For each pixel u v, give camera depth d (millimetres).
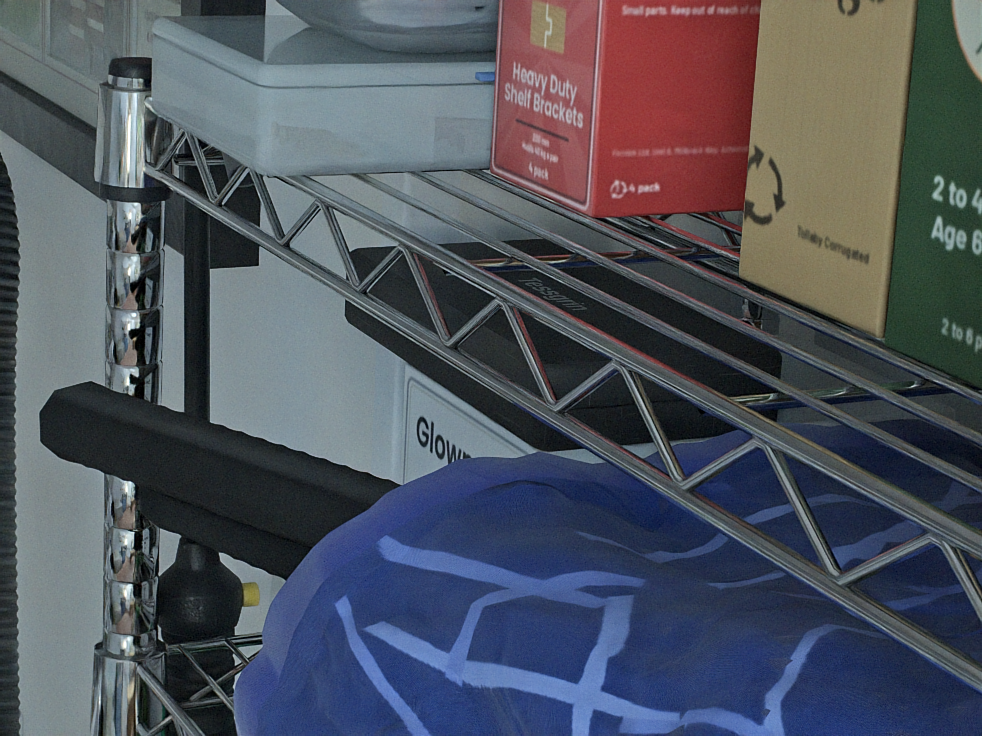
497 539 758
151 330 1037
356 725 743
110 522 1060
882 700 617
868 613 546
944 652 521
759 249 715
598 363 911
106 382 1047
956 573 515
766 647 646
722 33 806
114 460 915
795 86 692
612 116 796
